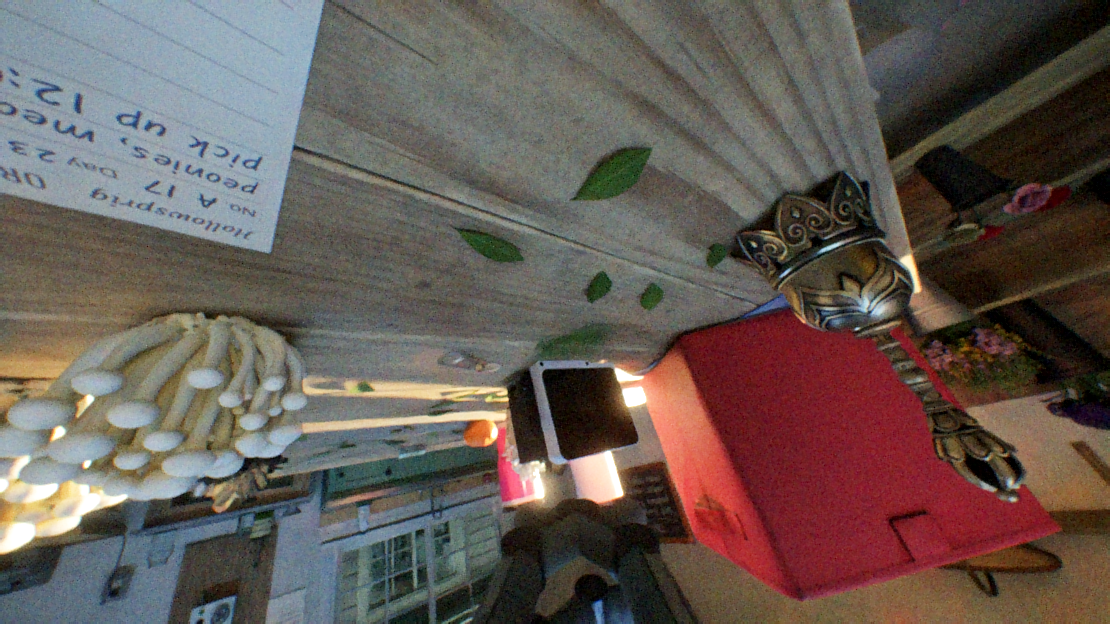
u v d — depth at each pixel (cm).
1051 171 144.9
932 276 170.0
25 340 16.2
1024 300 130.8
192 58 8.5
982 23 107.9
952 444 16.1
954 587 155.5
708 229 21.8
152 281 14.8
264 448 17.4
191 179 11.2
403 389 37.0
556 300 25.9
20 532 17.3
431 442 74.5
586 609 13.4
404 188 13.7
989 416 152.2
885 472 32.5
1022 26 112.4
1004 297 151.6
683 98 12.9
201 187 11.5
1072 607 132.0
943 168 120.2
